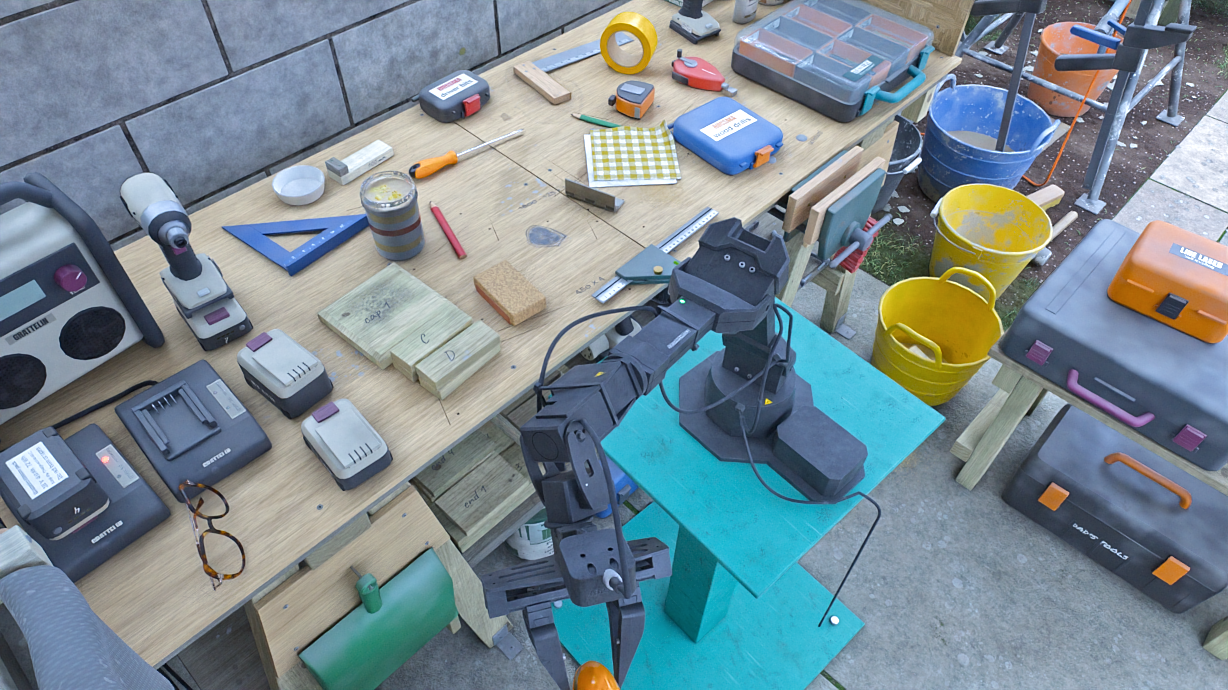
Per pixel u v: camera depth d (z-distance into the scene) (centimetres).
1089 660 180.3
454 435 112.4
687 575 163.2
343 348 122.2
